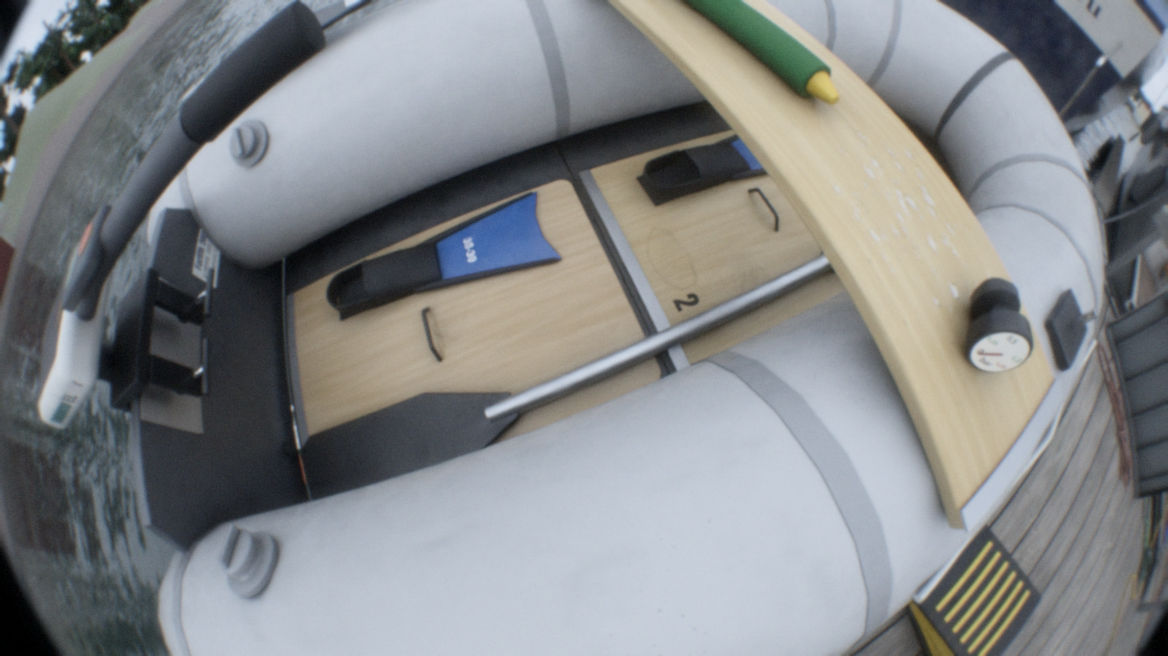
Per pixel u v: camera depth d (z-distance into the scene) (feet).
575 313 1.915
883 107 0.966
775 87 0.973
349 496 0.955
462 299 1.957
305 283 2.071
